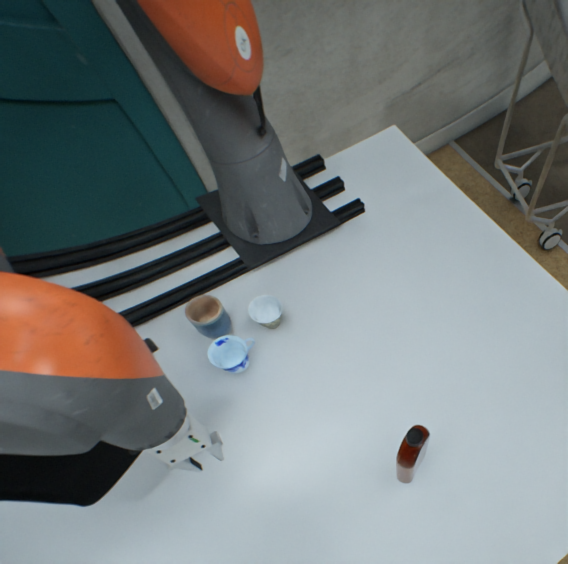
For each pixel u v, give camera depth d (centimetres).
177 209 184.4
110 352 41.8
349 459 88.5
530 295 106.6
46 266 101.6
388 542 82.2
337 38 176.7
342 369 96.9
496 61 233.6
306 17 167.7
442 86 220.2
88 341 40.4
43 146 156.1
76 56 147.3
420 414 93.0
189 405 92.3
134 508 83.6
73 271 104.4
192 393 93.4
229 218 103.3
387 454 89.1
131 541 81.2
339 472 87.3
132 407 45.1
